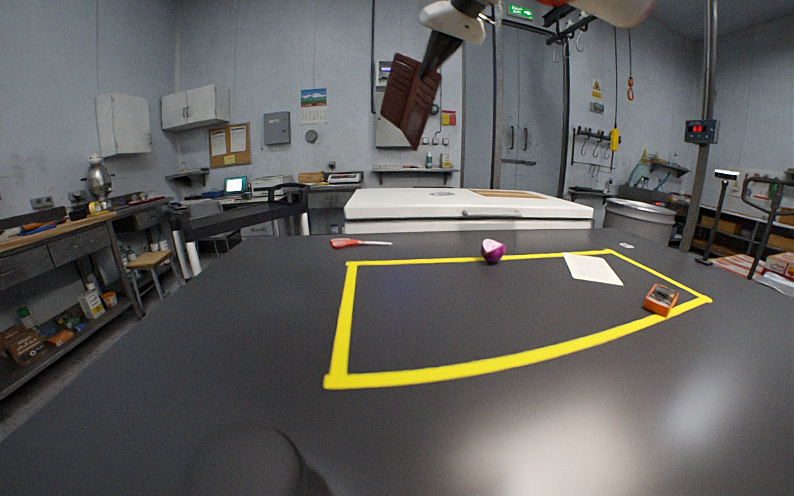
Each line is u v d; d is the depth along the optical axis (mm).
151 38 1638
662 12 2179
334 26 2290
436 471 195
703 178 1205
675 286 504
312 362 340
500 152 1796
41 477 92
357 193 1436
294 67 2399
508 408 262
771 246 1674
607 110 2863
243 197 2428
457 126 2811
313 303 498
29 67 680
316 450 212
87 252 973
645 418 203
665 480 132
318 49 2363
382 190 1565
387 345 385
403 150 2847
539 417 243
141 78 1669
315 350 366
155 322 374
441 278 615
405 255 762
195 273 915
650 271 608
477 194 1449
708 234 2955
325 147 2743
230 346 351
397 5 2269
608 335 367
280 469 138
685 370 251
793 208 1593
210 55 2182
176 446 177
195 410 227
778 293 379
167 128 2125
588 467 171
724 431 149
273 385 290
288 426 235
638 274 594
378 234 970
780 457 99
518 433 227
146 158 1960
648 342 329
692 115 2954
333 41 2351
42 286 912
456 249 813
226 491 110
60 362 847
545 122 2925
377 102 2501
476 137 2925
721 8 1595
